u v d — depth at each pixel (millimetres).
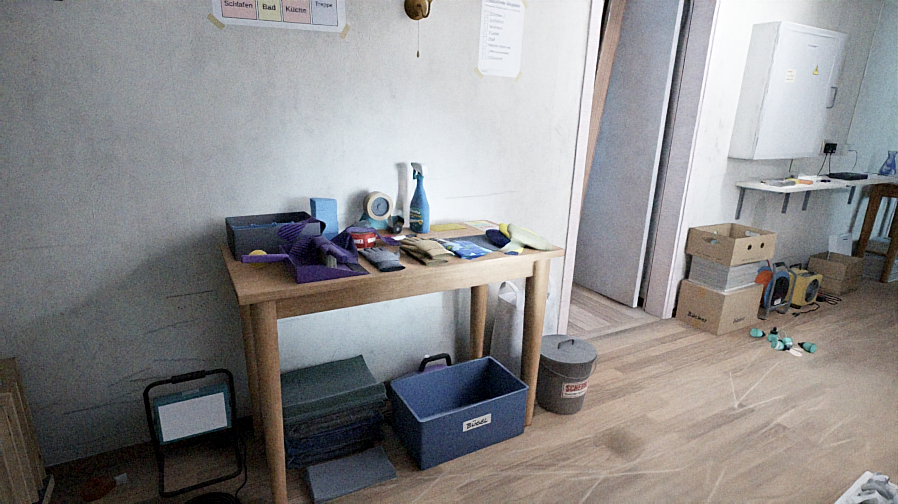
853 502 1476
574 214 2429
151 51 1439
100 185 1466
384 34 1753
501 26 1969
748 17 2682
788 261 3633
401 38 1787
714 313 2831
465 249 1623
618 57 3056
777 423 2040
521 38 2028
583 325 2924
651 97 2887
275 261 1388
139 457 1723
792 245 3597
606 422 2012
